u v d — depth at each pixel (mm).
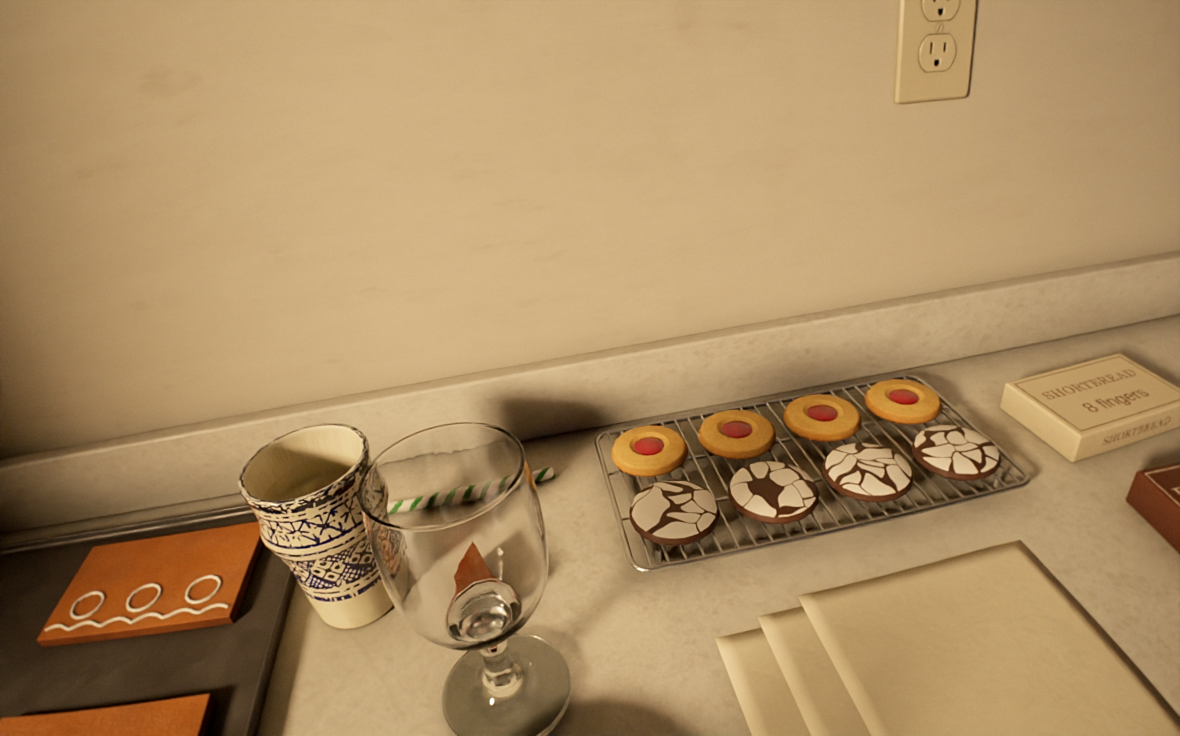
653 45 471
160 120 439
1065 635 355
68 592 460
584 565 454
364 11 430
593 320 572
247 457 552
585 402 579
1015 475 477
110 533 526
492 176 499
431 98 465
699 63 482
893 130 530
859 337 592
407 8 434
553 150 497
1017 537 425
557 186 511
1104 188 588
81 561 502
